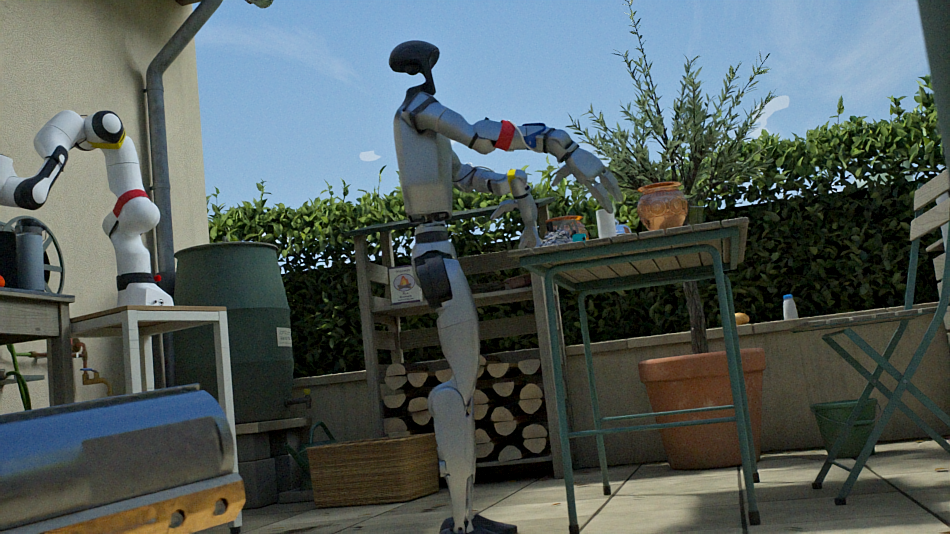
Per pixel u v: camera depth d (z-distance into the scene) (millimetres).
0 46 3950
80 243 4275
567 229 2860
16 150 3957
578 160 2382
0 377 3464
